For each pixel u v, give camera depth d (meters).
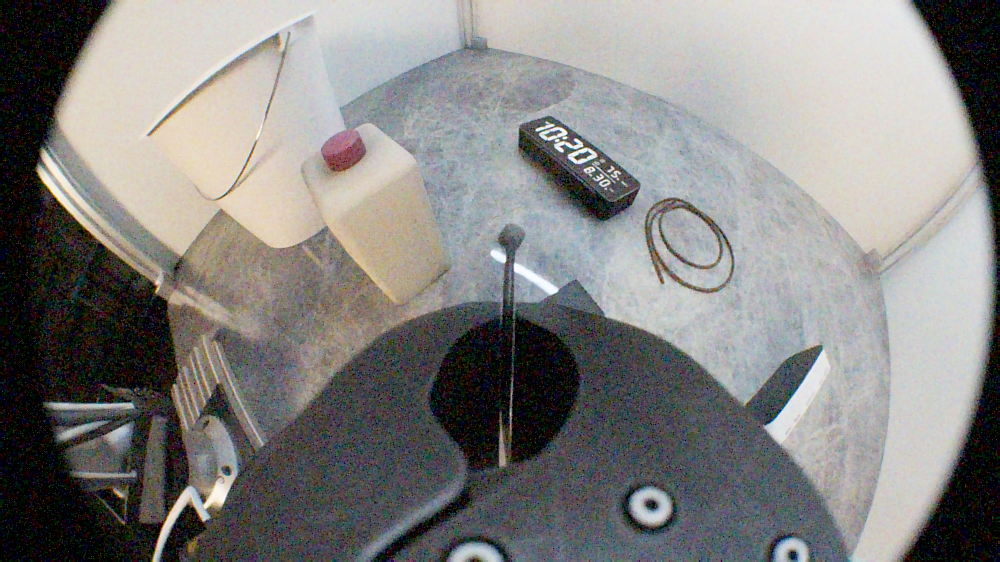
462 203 0.355
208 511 0.096
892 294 0.242
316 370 0.247
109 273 0.603
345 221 0.159
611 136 0.438
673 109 0.519
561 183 0.365
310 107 0.224
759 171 0.428
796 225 0.358
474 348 0.062
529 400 0.071
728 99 0.424
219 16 0.155
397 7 0.449
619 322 0.065
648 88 0.538
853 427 0.169
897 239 0.228
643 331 0.057
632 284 0.298
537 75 0.569
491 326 0.070
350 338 0.266
